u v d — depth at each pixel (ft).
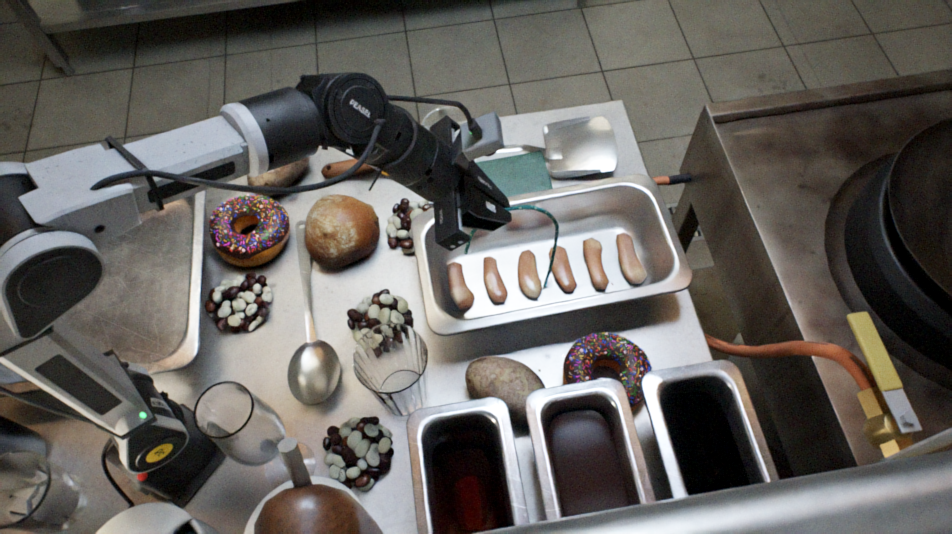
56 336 1.657
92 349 1.921
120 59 7.333
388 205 3.122
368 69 7.160
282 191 1.527
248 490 2.519
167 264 2.998
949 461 0.378
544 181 3.032
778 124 3.625
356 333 2.780
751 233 3.306
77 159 1.514
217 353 2.789
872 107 3.664
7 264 1.364
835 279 3.167
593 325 2.803
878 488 0.366
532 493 2.485
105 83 7.168
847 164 3.486
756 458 2.212
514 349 2.761
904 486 0.366
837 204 3.366
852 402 2.883
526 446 2.569
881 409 1.961
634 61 7.109
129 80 7.179
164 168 1.558
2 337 1.535
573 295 2.869
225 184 1.509
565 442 2.347
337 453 2.534
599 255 2.923
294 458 0.530
